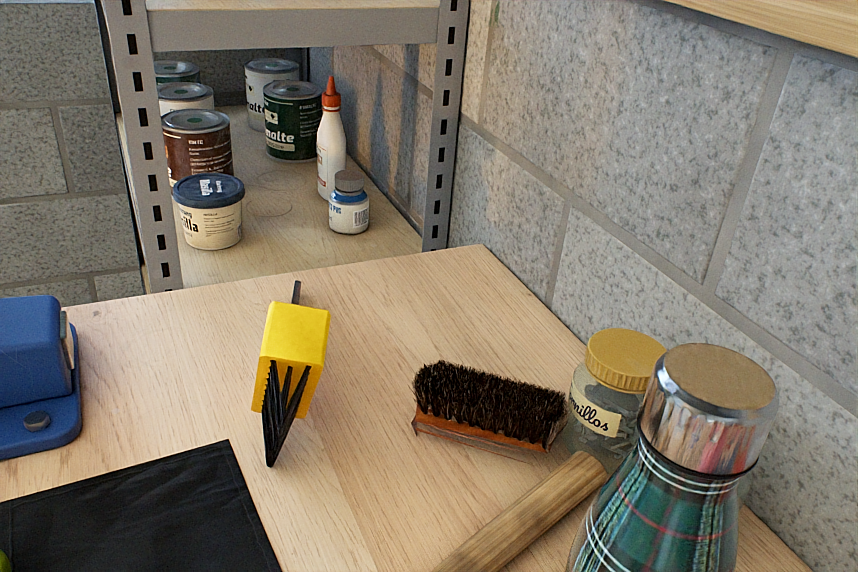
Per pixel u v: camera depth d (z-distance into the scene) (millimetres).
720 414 253
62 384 591
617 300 686
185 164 1100
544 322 768
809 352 499
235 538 506
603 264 698
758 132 510
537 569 503
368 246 1056
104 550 492
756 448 264
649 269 637
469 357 706
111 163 1558
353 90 1303
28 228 1558
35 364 572
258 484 551
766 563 521
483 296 805
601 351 559
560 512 526
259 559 493
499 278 841
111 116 1509
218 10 749
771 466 546
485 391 588
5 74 1394
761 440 263
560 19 699
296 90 1283
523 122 790
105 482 542
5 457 553
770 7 449
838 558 505
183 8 735
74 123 1487
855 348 467
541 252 798
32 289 1630
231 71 1560
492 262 873
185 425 600
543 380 683
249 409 622
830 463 498
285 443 590
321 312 517
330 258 1019
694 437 260
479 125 888
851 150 447
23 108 1438
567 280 759
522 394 590
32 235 1569
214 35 757
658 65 588
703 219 569
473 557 479
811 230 482
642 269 646
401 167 1146
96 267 1663
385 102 1165
